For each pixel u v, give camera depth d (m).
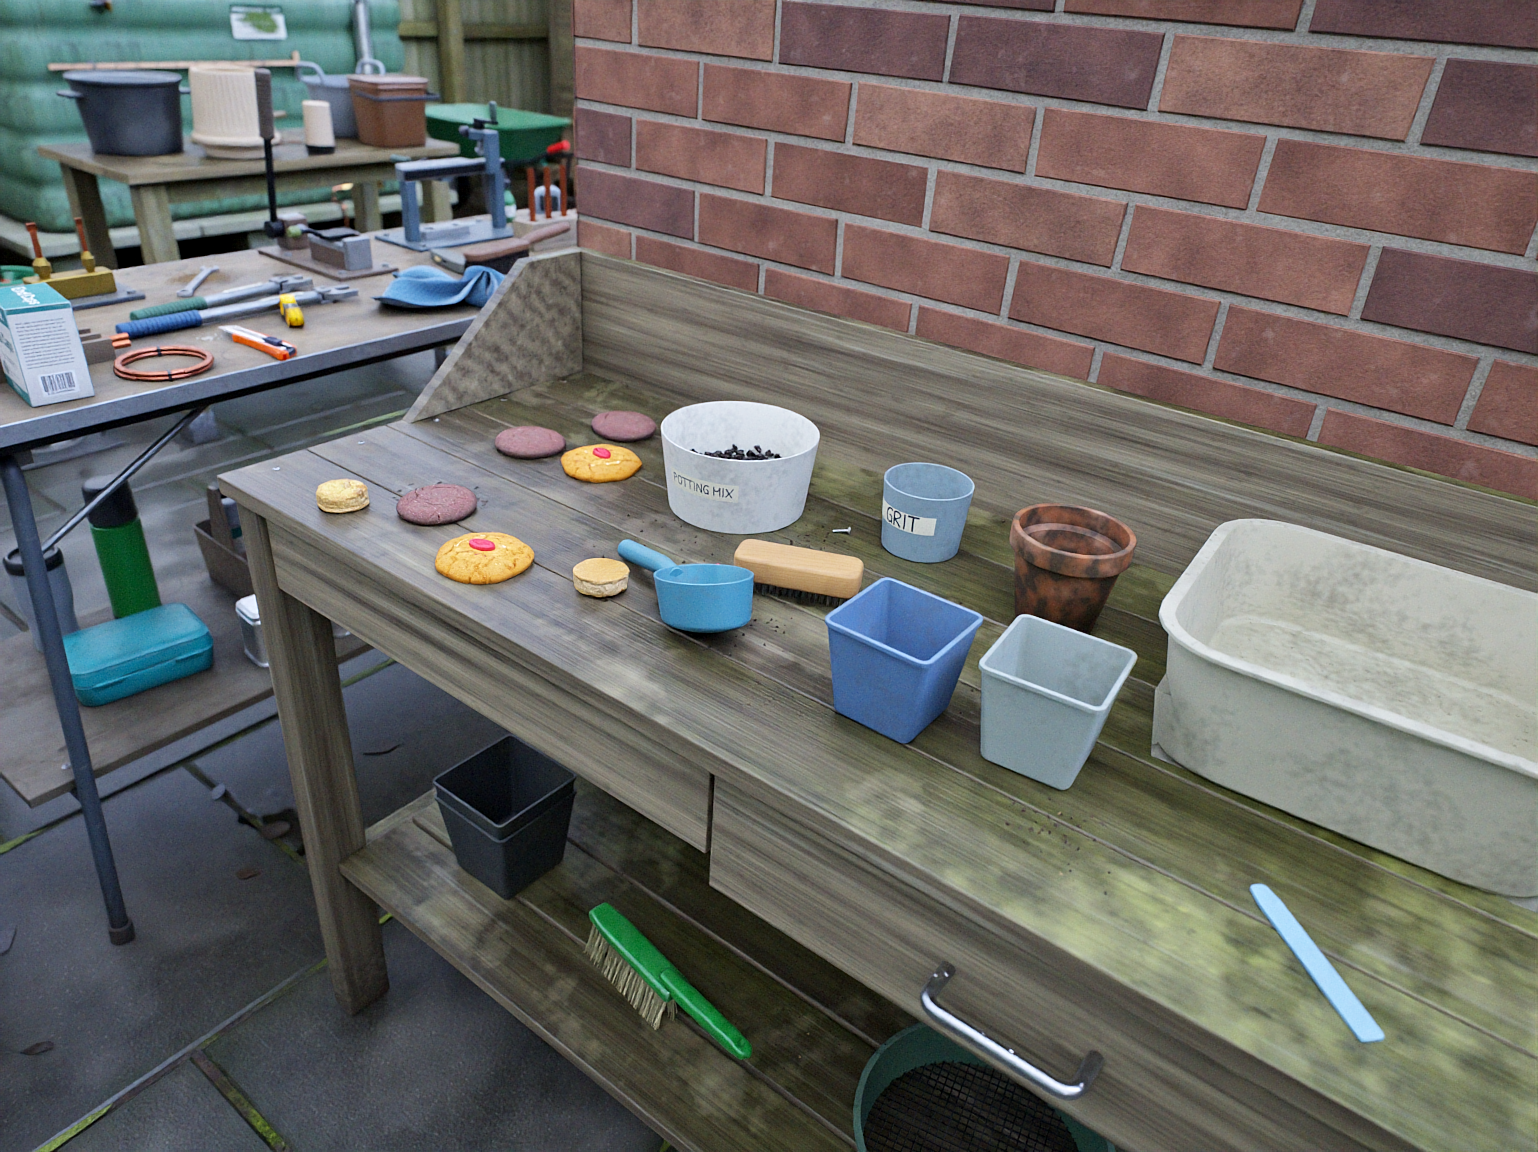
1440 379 0.945
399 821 1.530
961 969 0.744
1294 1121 0.619
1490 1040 0.620
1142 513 1.093
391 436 1.283
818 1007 1.282
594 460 1.221
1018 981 0.715
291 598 1.231
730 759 0.797
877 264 1.250
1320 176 0.947
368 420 3.533
